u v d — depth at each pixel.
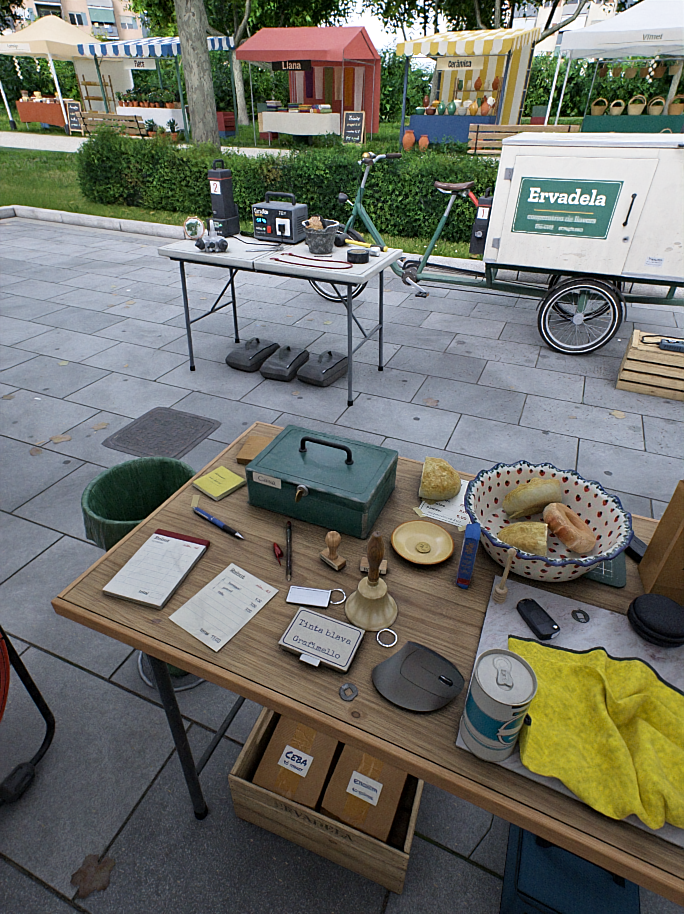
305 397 2.965
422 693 0.670
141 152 6.835
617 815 0.574
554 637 0.763
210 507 1.007
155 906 1.095
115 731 1.384
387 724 0.660
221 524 0.953
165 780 1.287
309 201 6.174
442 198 5.614
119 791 1.268
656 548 0.843
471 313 4.213
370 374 3.233
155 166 6.760
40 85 29.008
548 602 0.820
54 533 2.005
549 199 3.039
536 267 3.258
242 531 0.952
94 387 3.028
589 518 0.935
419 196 5.696
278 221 2.888
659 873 0.544
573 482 0.957
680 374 2.909
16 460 2.406
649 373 3.245
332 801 1.128
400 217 5.906
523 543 0.816
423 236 5.969
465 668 0.727
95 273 5.000
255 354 3.212
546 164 2.961
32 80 28.744
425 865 1.155
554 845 0.991
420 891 1.119
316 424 2.714
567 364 3.390
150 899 1.104
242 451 1.146
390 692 0.681
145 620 0.787
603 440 2.619
